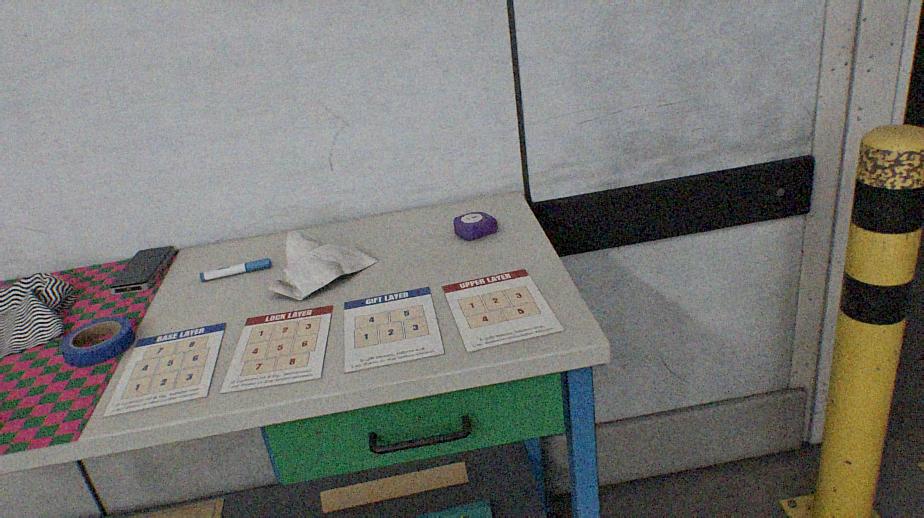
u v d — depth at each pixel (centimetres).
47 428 100.4
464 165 154.7
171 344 116.4
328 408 99.6
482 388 103.7
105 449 98.3
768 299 179.6
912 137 126.6
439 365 101.2
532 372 101.0
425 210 153.5
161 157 146.3
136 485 181.9
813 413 195.3
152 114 142.3
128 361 113.5
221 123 144.7
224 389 102.8
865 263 138.4
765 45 150.9
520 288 117.2
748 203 163.8
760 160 162.5
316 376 102.5
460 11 140.7
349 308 119.0
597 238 163.2
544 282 118.4
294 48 140.0
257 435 179.5
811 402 194.7
